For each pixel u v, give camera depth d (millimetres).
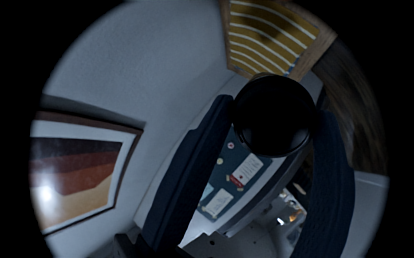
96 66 69
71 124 90
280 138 60
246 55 272
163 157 702
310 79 437
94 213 296
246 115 56
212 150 63
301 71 171
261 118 54
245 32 157
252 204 655
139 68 173
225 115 66
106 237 510
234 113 63
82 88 74
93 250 333
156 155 605
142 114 318
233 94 605
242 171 626
